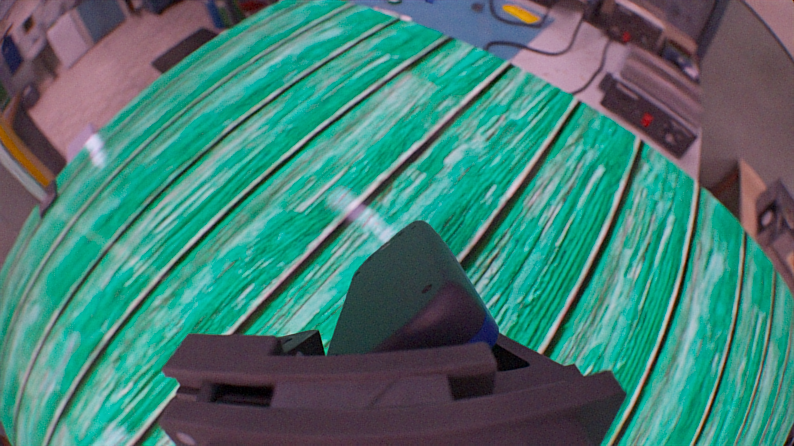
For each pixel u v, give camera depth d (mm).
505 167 363
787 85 385
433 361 70
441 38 497
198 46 2238
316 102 426
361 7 566
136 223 344
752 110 612
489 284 298
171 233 335
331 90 437
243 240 328
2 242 514
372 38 502
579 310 281
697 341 249
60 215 359
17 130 801
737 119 695
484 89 430
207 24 2460
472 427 52
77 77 2484
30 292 292
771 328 228
